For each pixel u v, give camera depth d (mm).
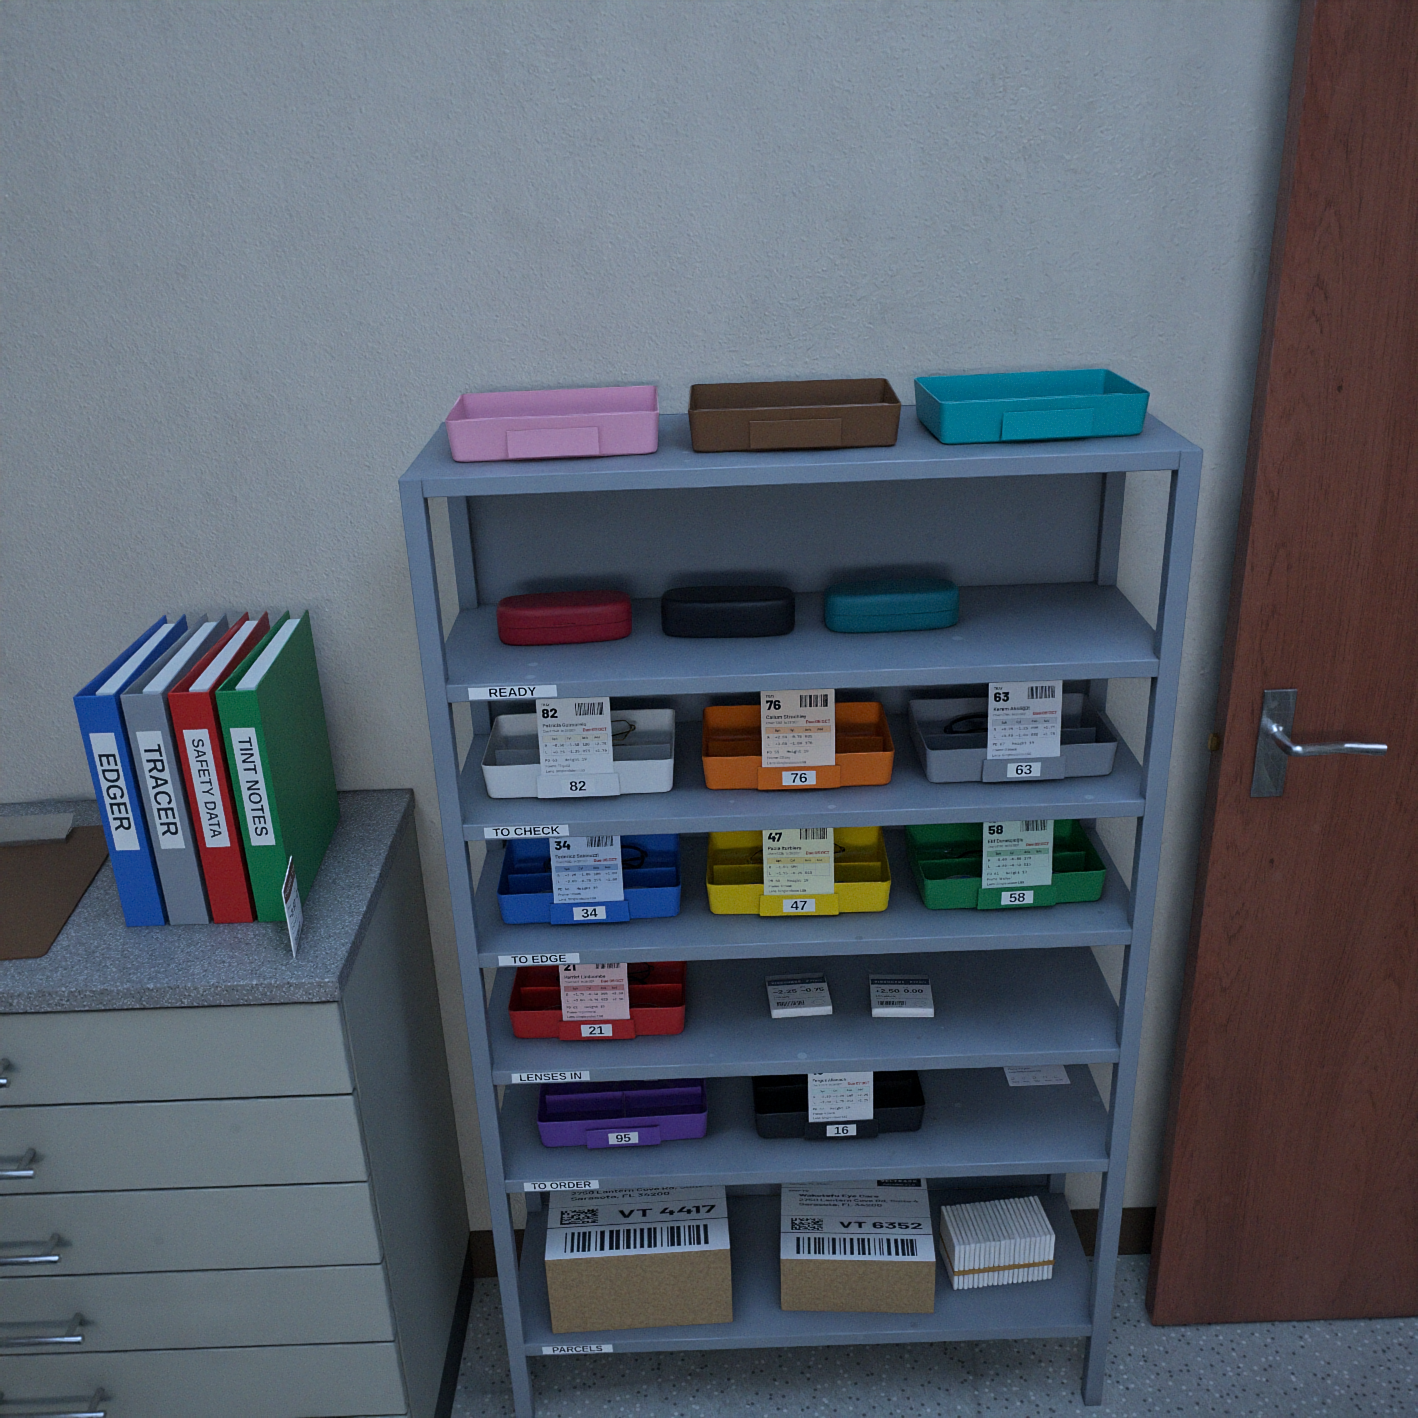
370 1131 1680
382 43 1595
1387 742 1789
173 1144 1640
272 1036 1580
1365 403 1616
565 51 1601
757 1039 1857
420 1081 1964
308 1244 1703
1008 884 1777
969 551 1836
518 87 1615
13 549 1827
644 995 1929
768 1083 2050
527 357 1737
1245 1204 2092
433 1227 2014
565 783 1707
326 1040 1583
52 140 1632
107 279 1694
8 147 1634
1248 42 1605
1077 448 1522
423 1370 1916
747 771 1715
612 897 1779
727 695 1913
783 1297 2037
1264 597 1709
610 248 1687
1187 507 1523
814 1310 2044
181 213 1665
